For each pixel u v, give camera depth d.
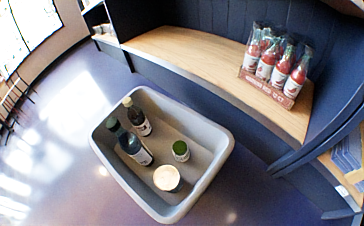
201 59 0.464
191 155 0.518
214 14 0.507
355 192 0.110
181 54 0.500
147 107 0.621
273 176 0.417
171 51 0.525
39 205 0.390
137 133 0.599
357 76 0.069
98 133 0.479
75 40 1.841
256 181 0.431
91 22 1.009
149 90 0.531
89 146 0.594
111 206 0.429
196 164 0.496
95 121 0.681
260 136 0.400
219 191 0.435
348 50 0.094
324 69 0.268
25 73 1.245
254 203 0.387
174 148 0.447
